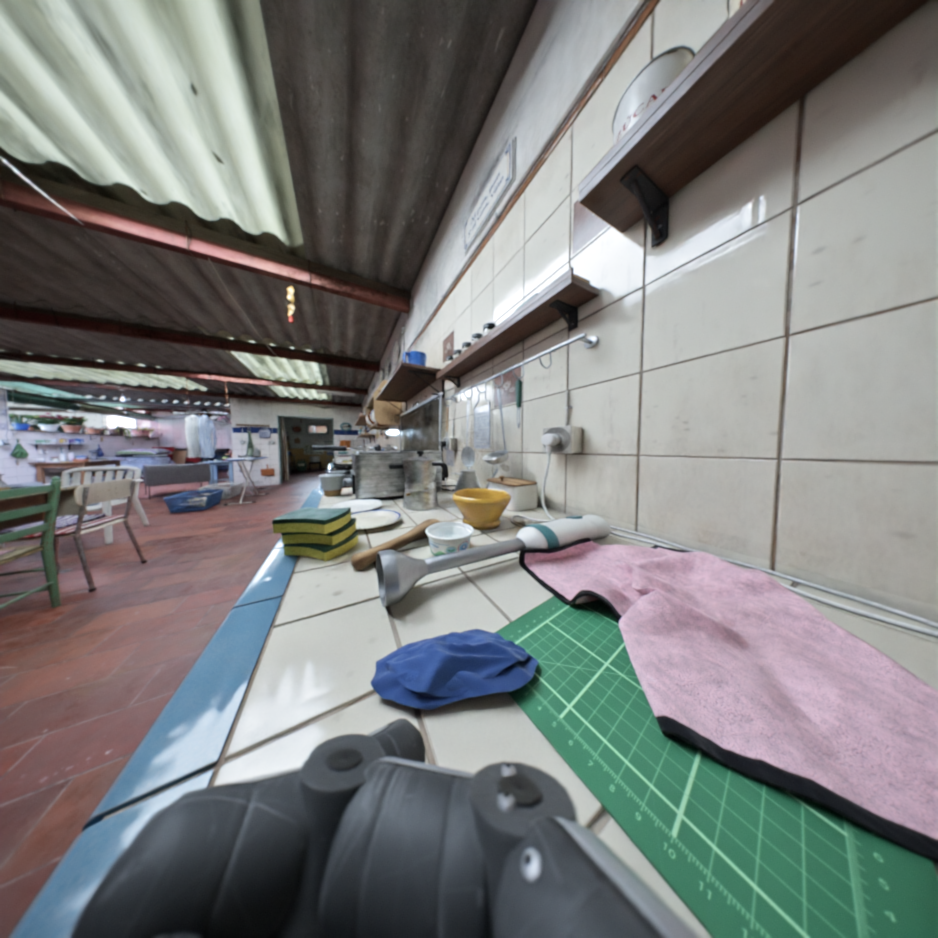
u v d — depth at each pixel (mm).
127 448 5769
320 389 4035
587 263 502
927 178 212
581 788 109
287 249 1346
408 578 233
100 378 3659
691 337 357
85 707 725
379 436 3280
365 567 304
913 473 220
